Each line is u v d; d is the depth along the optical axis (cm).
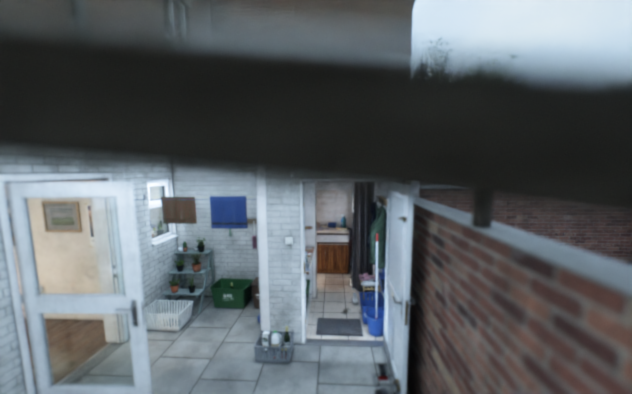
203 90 18.9
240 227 374.7
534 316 100.9
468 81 17.8
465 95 17.9
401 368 229.1
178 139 19.4
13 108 19.8
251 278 459.1
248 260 455.2
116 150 19.8
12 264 221.7
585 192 18.3
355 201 473.4
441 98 18.1
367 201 461.4
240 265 457.3
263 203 316.8
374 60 18.0
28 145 20.1
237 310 419.2
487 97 17.9
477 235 140.1
